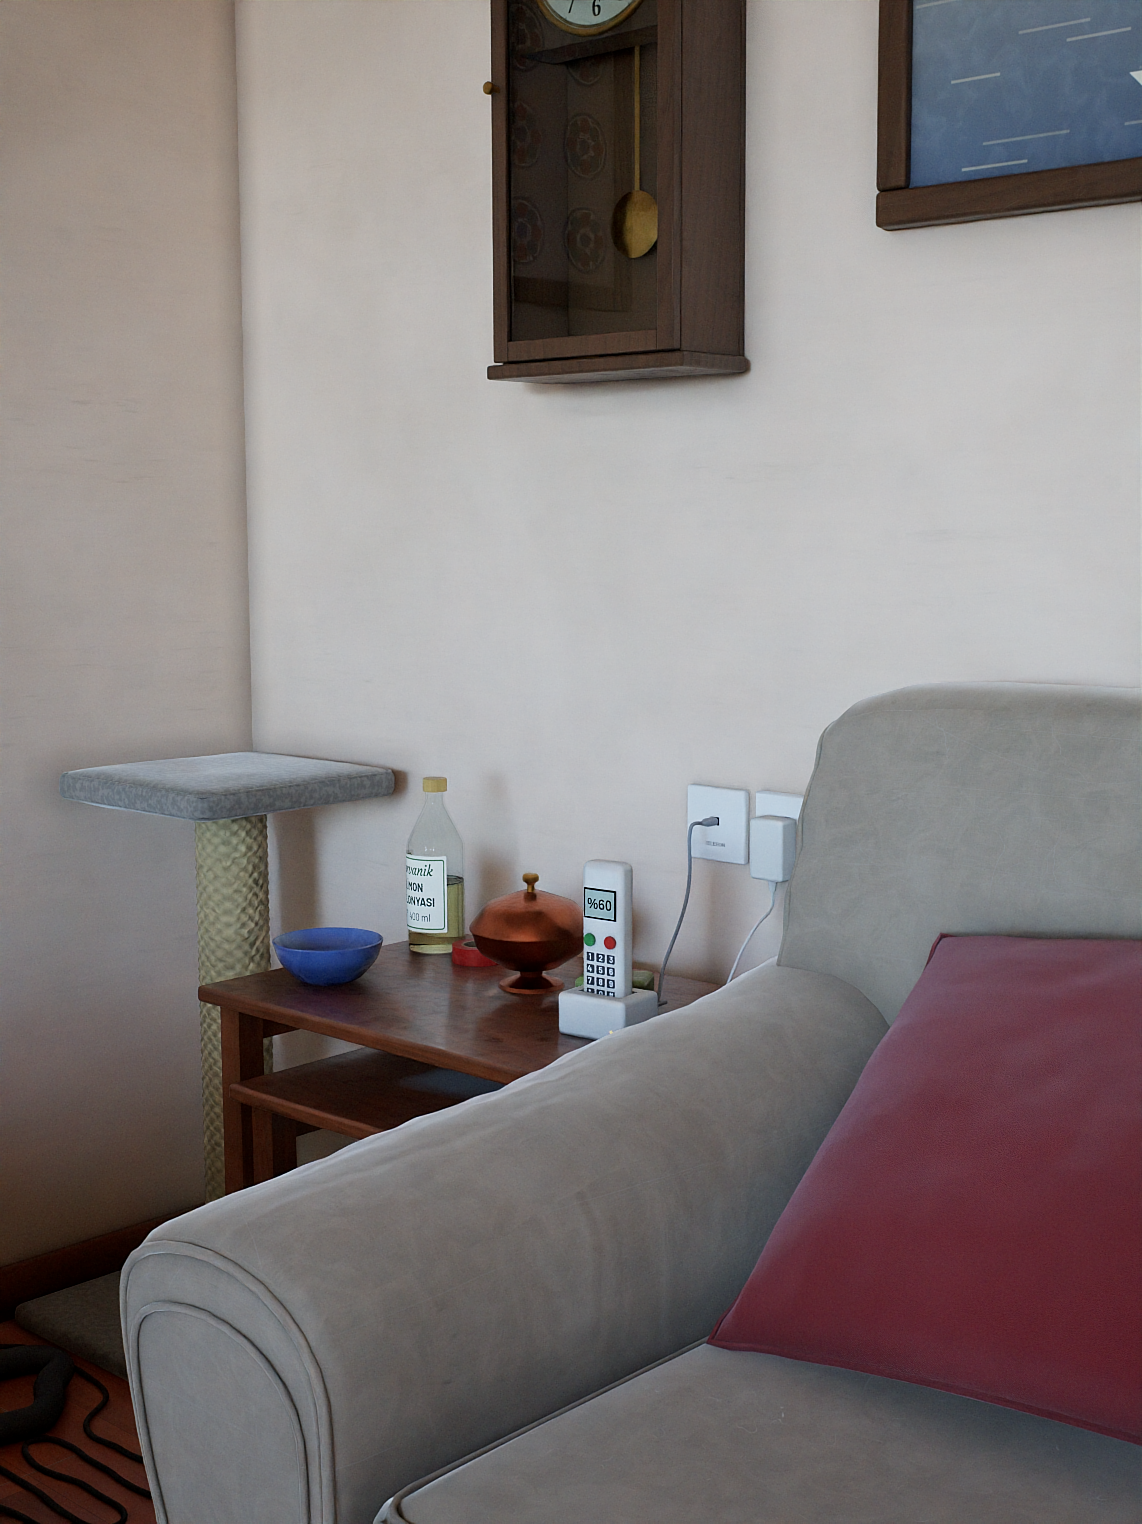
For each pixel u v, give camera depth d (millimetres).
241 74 2581
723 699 2128
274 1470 1238
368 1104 1956
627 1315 1403
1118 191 1731
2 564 2393
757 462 2066
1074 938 1586
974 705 1691
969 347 1880
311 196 2510
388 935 2546
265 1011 2002
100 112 2441
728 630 2114
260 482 2636
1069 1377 1219
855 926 1720
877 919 1707
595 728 2261
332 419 2523
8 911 2439
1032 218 1821
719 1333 1392
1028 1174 1296
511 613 2336
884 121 1888
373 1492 1228
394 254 2414
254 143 2577
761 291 2041
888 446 1953
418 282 2390
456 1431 1280
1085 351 1798
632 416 2177
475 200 2311
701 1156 1481
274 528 2625
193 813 2241
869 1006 1696
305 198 2518
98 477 2483
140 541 2538
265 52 2544
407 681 2473
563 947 2018
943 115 1856
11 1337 2424
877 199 1902
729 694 2121
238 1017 2065
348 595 2535
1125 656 1800
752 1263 1512
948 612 1924
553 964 2033
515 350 2125
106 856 2540
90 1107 2554
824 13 1955
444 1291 1279
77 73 2412
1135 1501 1186
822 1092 1593
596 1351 1380
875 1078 1461
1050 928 1601
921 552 1939
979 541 1893
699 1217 1461
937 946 1630
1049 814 1611
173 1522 1323
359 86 2428
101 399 2477
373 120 2417
